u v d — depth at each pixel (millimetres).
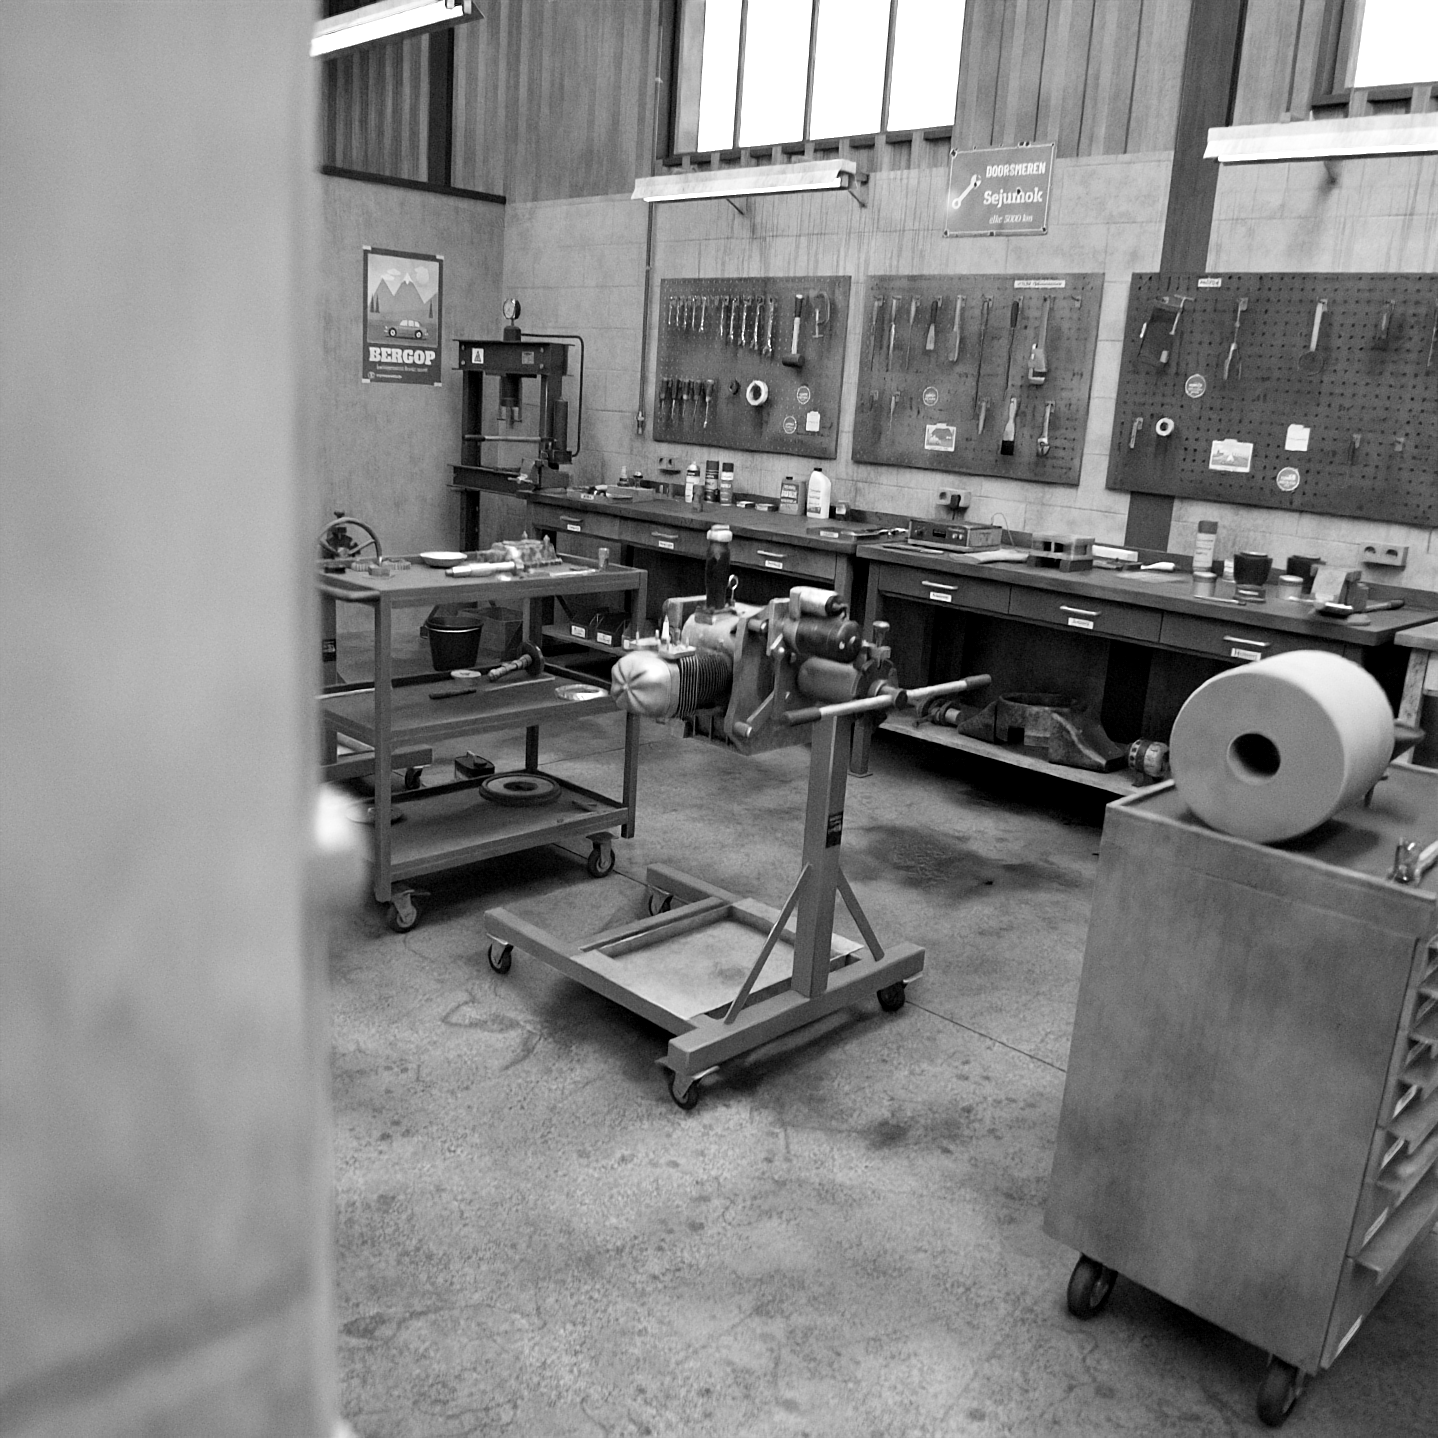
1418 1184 1912
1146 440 4839
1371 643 3656
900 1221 2331
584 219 6885
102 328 147
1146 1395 1936
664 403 6616
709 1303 2086
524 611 6477
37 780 153
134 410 151
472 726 3353
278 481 166
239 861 174
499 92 7251
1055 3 4866
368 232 6782
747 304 6132
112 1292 174
